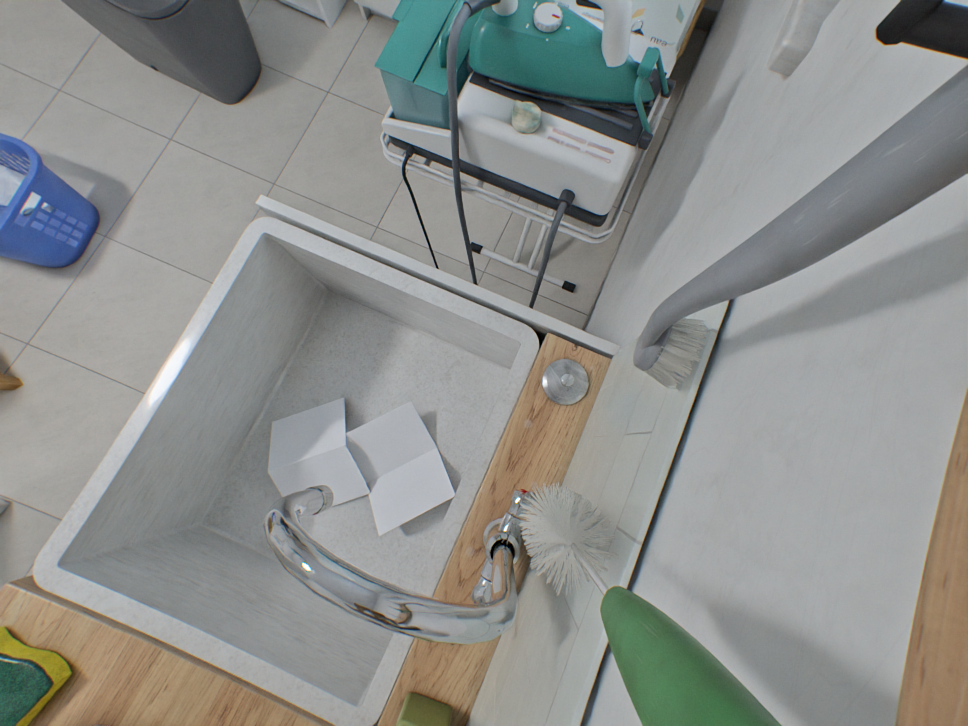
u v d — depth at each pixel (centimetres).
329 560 26.3
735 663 16.3
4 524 144.9
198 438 74.5
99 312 158.2
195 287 160.2
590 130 60.4
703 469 24.8
